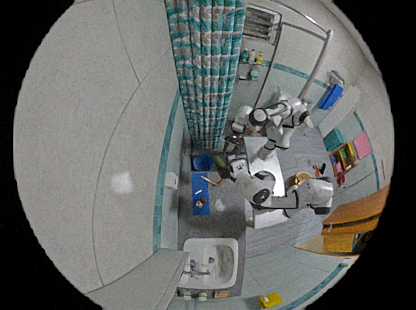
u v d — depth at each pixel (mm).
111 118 199
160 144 507
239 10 306
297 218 1285
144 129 358
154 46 334
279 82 1431
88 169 134
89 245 78
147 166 378
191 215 765
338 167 1443
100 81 145
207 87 812
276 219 827
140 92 311
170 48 517
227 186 872
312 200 294
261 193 336
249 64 1265
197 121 1213
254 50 1071
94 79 128
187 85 807
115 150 217
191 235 687
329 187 264
